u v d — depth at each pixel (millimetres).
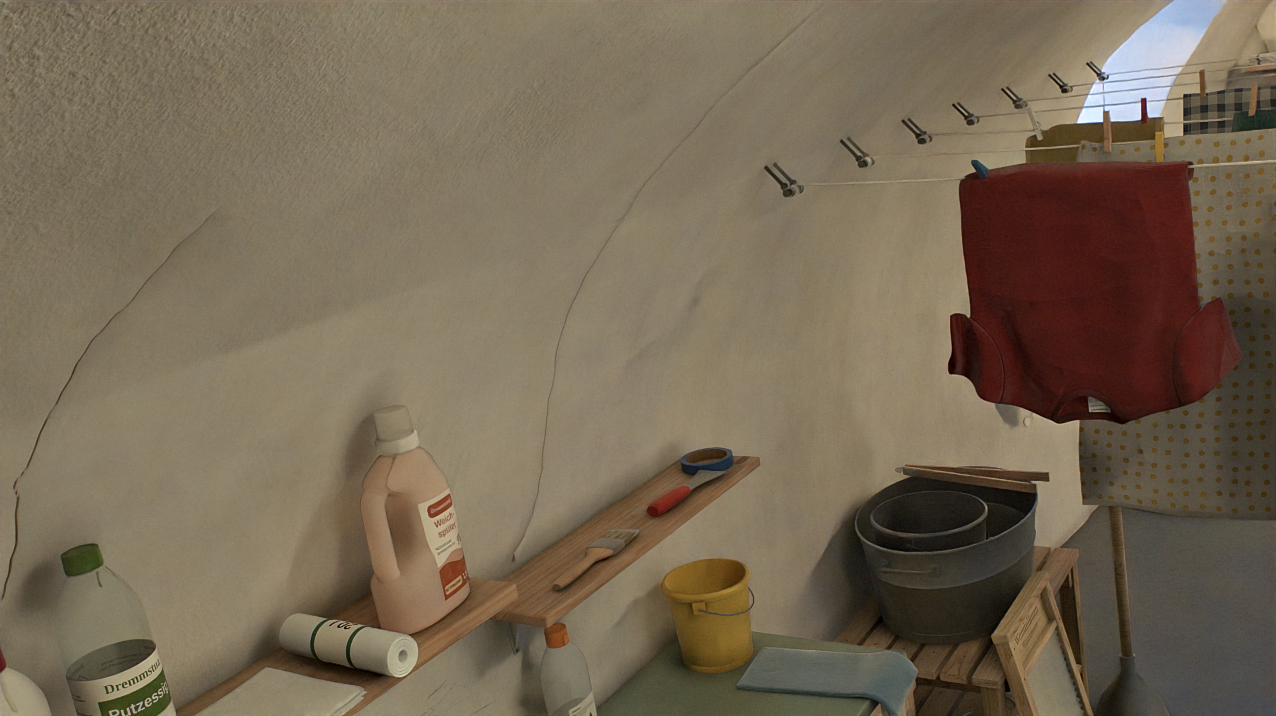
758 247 2319
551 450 1922
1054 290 1891
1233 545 4015
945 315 3461
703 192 1943
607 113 1381
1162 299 1816
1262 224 1999
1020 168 1882
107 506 1172
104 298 963
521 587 1814
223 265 1053
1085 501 2299
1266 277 2022
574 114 1315
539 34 1052
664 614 2311
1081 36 3293
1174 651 3439
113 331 1014
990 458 3771
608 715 2089
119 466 1153
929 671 2671
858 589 3066
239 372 1219
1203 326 1800
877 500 3077
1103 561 4061
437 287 1439
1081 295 1875
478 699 1859
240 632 1432
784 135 2037
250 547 1398
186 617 1349
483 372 1662
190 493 1268
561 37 1091
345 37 847
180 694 1376
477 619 1487
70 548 1159
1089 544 4205
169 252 975
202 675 1397
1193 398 1808
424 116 1062
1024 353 1960
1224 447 2148
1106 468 2256
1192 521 4246
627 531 1929
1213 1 4554
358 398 1440
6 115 685
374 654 1333
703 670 2177
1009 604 2800
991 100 3122
